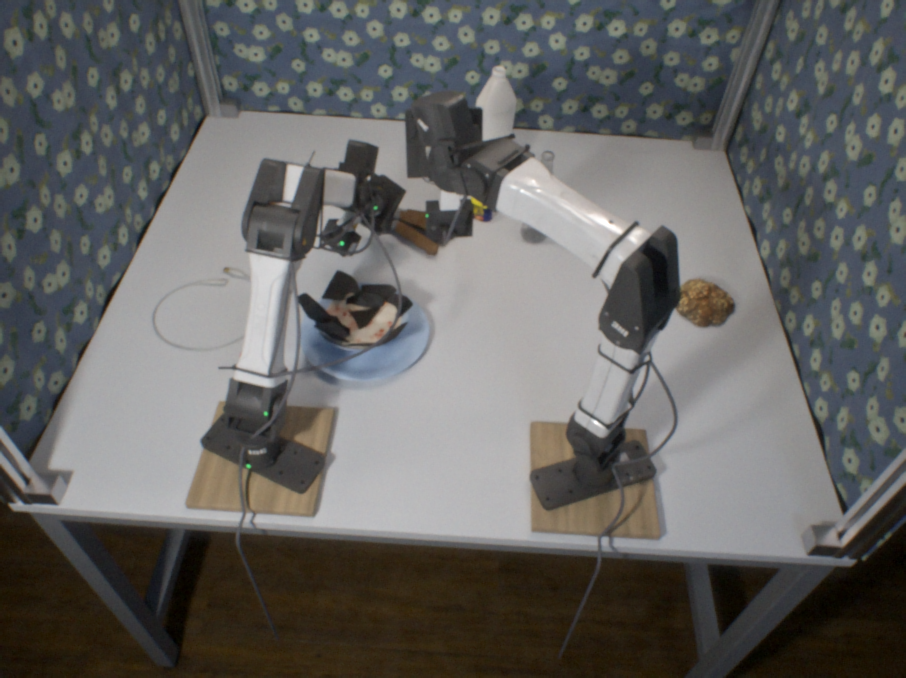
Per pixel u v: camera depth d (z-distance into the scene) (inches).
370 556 76.39
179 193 63.84
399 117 73.06
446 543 45.47
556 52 66.99
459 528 44.03
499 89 59.04
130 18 55.73
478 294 57.26
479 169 35.00
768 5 61.45
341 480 45.82
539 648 70.93
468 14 64.85
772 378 52.96
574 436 42.03
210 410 48.86
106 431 47.38
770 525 45.09
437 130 36.00
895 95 43.34
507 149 35.59
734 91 67.11
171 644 66.44
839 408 48.05
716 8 63.18
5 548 75.01
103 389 49.58
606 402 39.41
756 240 96.74
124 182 56.78
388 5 64.60
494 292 57.49
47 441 46.67
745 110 67.97
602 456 43.44
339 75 69.93
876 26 46.09
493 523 44.35
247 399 42.01
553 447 47.37
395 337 49.38
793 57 58.32
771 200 61.16
